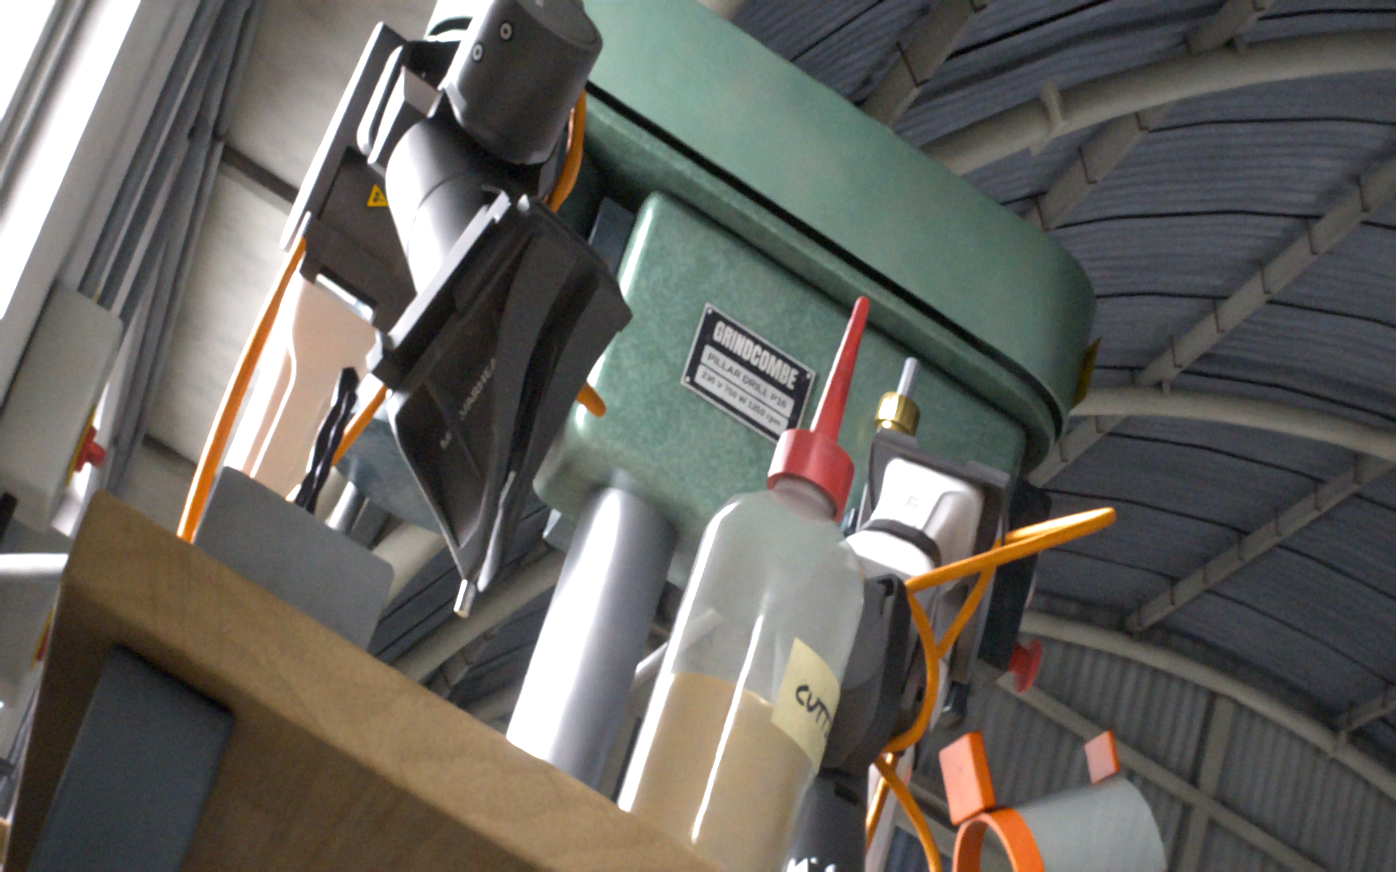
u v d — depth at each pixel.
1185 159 7.078
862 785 1.286
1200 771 11.150
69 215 2.451
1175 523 10.243
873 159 1.964
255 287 4.161
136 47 2.467
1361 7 6.355
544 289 1.039
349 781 0.701
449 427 1.040
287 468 1.426
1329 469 9.574
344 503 1.946
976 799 1.948
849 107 1.969
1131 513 10.186
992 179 6.718
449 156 1.120
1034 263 1.991
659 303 1.906
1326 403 9.065
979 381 1.975
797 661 0.768
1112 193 7.220
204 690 0.691
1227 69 6.010
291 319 1.418
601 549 1.884
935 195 1.976
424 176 1.118
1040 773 10.905
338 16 3.378
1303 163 7.300
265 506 0.727
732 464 1.893
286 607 0.686
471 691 10.127
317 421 1.429
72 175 2.343
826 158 1.950
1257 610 10.988
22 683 3.162
